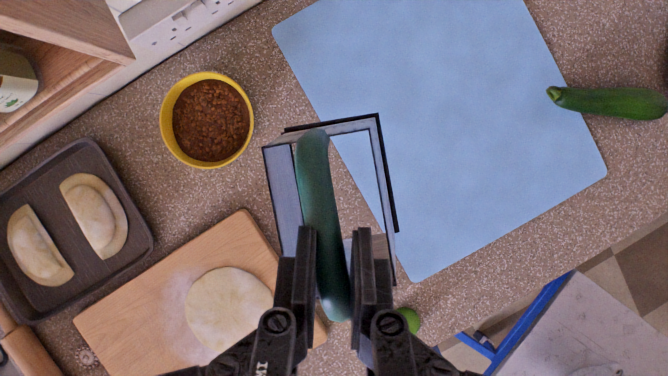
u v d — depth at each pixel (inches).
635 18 26.93
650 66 27.21
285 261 6.87
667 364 31.85
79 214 27.42
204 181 28.25
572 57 27.24
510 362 31.88
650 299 65.49
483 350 58.14
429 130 27.70
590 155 27.73
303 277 6.22
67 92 15.98
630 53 27.15
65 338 29.44
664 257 64.81
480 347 58.10
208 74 25.53
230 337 28.17
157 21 19.12
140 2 19.08
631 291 65.38
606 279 65.22
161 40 21.04
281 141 9.79
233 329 28.12
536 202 28.07
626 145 27.74
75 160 28.13
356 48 27.26
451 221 28.24
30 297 29.10
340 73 27.42
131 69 25.98
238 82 27.63
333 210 7.16
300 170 7.10
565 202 28.14
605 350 31.75
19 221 27.83
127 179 28.29
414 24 27.08
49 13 11.34
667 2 26.78
